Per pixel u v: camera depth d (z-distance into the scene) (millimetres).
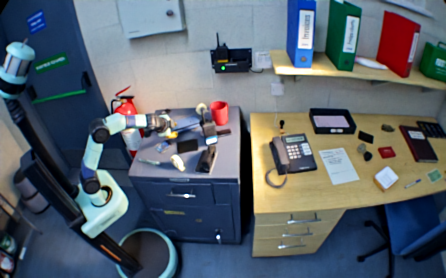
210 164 922
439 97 1091
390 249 1166
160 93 1273
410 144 1011
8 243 1105
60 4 950
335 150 1066
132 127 776
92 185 745
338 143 1102
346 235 1419
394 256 1115
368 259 1242
